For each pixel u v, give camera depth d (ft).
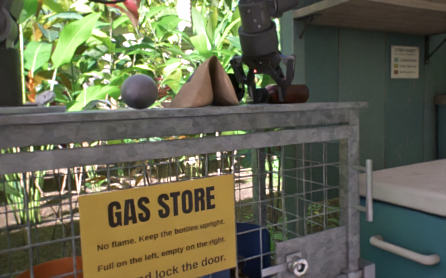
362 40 4.138
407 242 2.844
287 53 3.548
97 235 1.707
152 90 1.997
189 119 1.963
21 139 1.587
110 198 1.726
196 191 1.940
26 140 1.597
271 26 2.401
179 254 1.916
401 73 4.481
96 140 1.738
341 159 2.513
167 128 1.906
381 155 4.410
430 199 2.656
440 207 2.599
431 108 4.838
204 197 1.968
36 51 12.589
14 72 1.865
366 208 2.394
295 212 3.620
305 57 3.750
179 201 1.898
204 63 2.180
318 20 3.560
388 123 4.438
